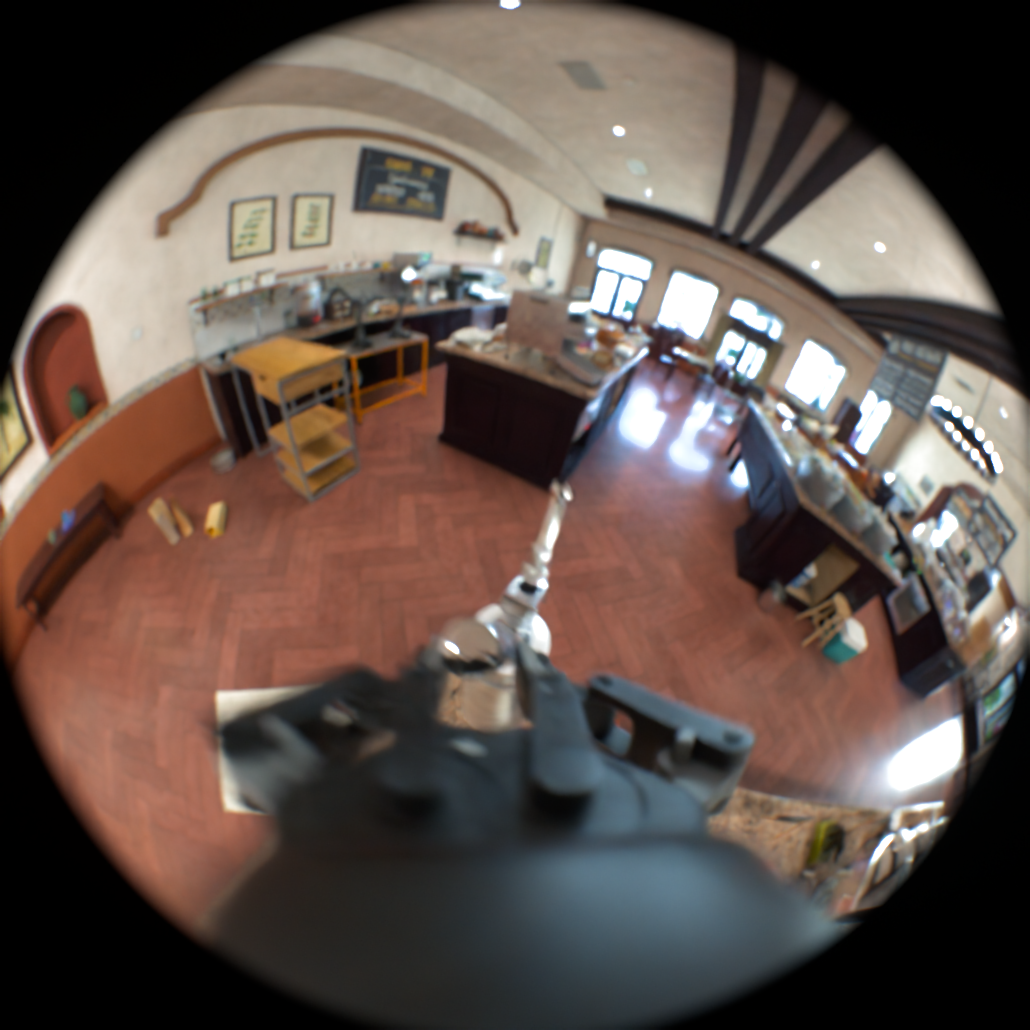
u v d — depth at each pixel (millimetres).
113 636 796
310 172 1278
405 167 1988
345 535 1868
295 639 1333
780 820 317
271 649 1252
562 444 2220
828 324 4479
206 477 1936
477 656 111
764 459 2537
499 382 2155
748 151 989
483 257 4256
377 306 2995
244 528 1709
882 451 5055
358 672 84
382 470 2369
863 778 834
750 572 2148
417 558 1860
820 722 1298
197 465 2007
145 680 787
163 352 1260
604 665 1573
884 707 1273
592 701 90
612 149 2228
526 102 1335
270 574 1543
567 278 7301
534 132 2061
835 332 4462
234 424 1922
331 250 2188
